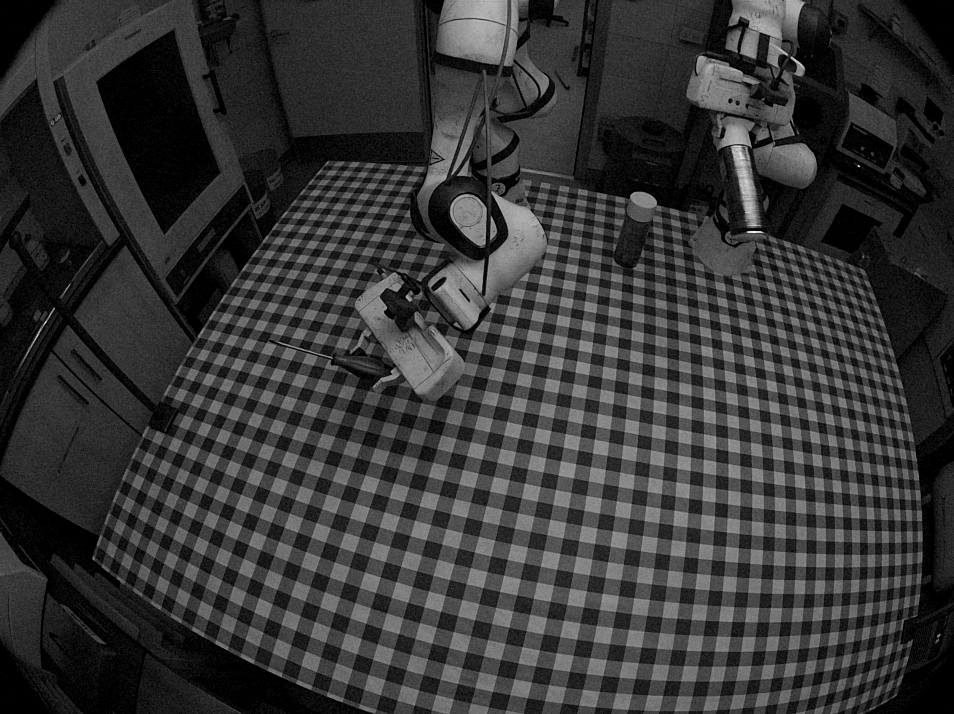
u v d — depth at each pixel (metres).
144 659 0.533
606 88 2.178
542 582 0.664
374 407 0.841
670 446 0.791
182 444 0.786
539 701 0.554
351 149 2.768
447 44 0.493
